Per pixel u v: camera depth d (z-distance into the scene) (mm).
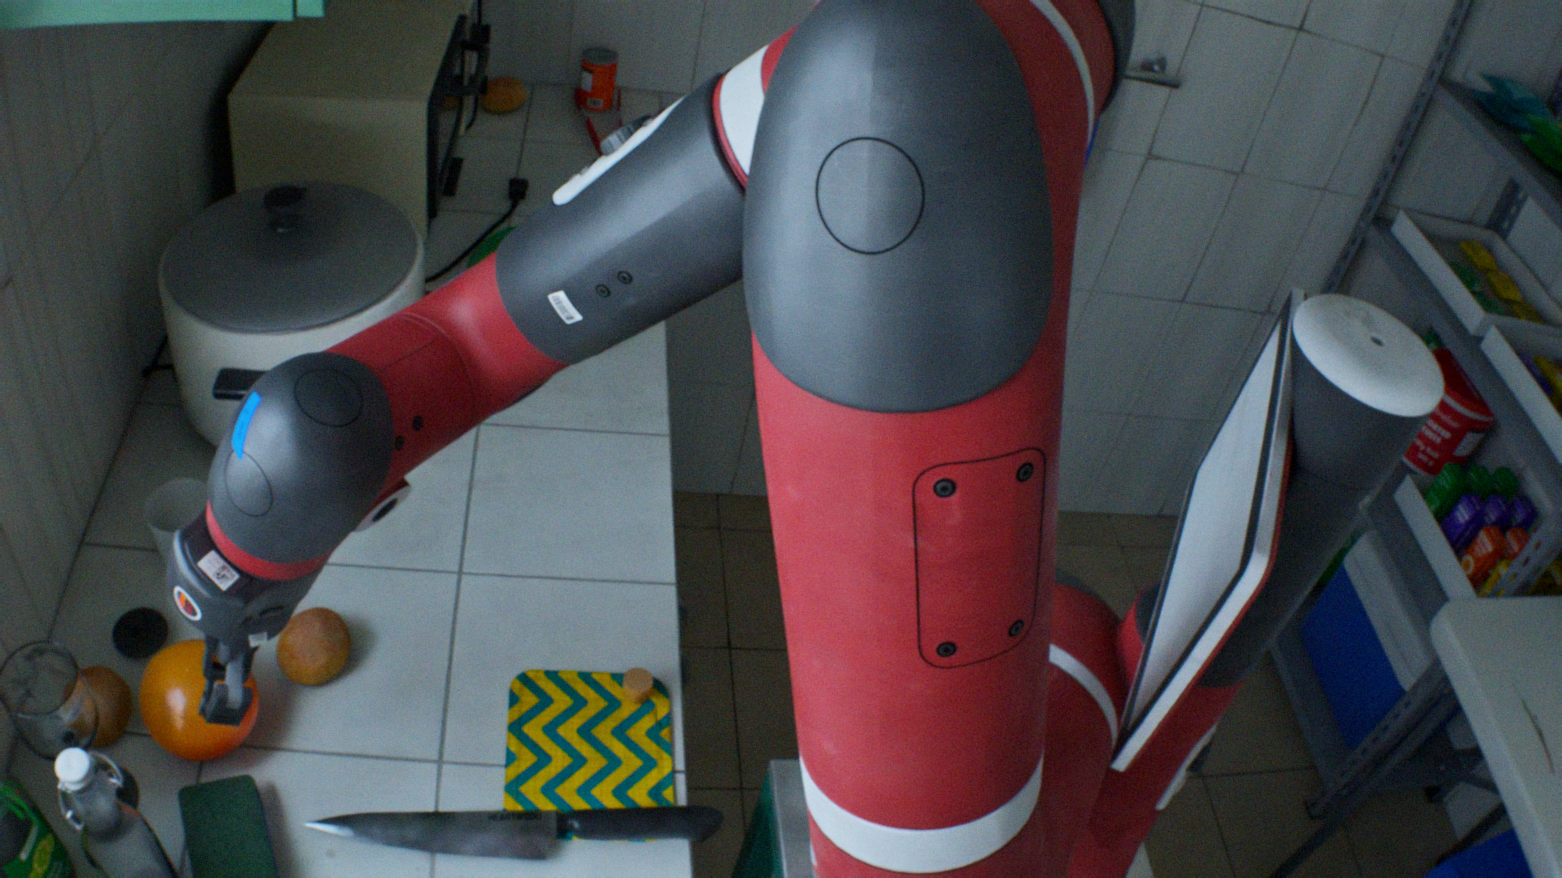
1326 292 2124
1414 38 1769
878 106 308
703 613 2187
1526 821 1203
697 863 1804
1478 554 1771
